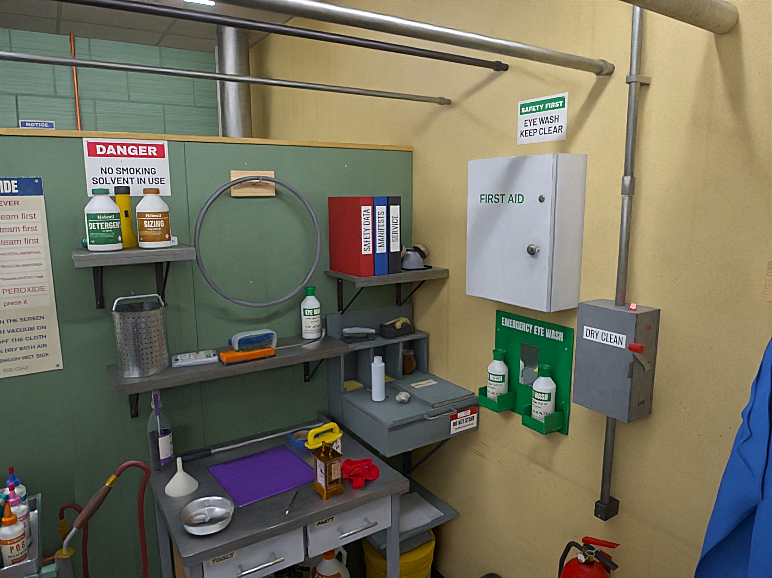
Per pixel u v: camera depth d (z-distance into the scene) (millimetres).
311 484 1700
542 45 1653
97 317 1708
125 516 1842
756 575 1129
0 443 1607
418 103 2213
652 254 1420
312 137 3082
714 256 1285
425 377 2236
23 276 1578
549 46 1631
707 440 1341
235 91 3279
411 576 2135
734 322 1260
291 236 2033
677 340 1384
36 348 1623
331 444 1952
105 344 1732
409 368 2313
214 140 1822
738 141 1213
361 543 2430
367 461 1831
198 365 1732
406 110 2289
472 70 1926
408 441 1892
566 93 1595
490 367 1880
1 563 1297
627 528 1564
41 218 1582
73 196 1623
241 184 1881
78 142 1609
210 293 1896
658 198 1390
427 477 2430
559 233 1539
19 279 1574
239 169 1889
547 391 1684
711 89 1250
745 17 1171
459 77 1988
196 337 1891
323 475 1627
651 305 1437
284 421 2128
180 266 1827
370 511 1683
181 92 3825
